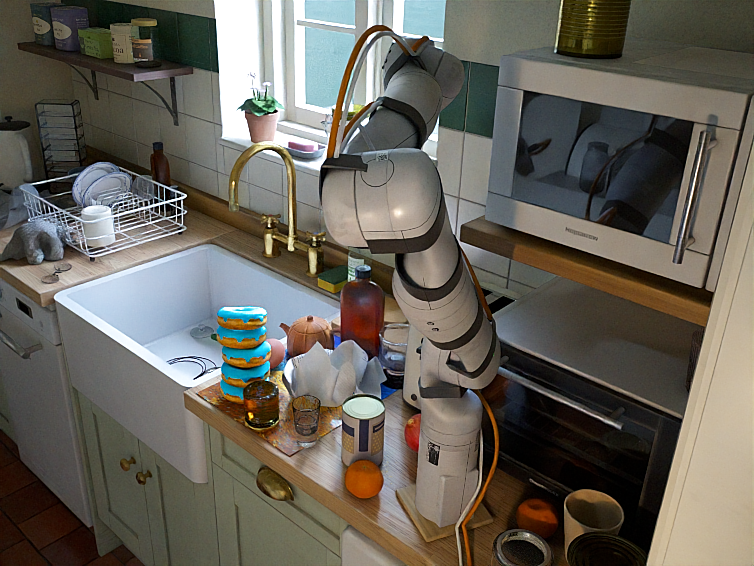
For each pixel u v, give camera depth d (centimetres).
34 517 239.6
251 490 150.0
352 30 205.7
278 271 200.8
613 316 127.1
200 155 233.8
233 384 141.4
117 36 219.5
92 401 188.3
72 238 209.5
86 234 203.9
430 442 111.1
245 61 220.8
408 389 143.1
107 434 197.3
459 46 157.2
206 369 199.2
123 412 177.0
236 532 159.8
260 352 141.6
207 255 216.1
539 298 132.4
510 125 109.6
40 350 203.9
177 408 156.6
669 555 51.5
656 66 101.5
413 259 80.3
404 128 81.0
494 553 106.0
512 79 107.1
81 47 235.4
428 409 108.6
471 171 164.8
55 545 229.3
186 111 231.7
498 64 152.1
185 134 235.8
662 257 99.9
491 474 116.5
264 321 141.8
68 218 229.6
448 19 157.0
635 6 130.3
